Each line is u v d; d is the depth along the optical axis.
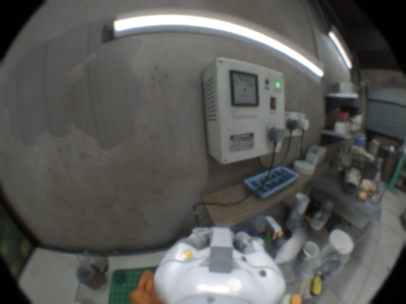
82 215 0.320
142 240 0.455
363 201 0.315
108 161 0.299
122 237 0.416
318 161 0.521
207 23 0.208
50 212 0.255
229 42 0.267
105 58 0.191
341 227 0.605
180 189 0.410
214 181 0.442
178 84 0.286
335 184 0.591
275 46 0.284
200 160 0.391
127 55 0.210
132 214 0.388
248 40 0.272
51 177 0.231
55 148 0.216
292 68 0.361
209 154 0.393
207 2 0.185
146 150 0.326
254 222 0.562
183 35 0.229
